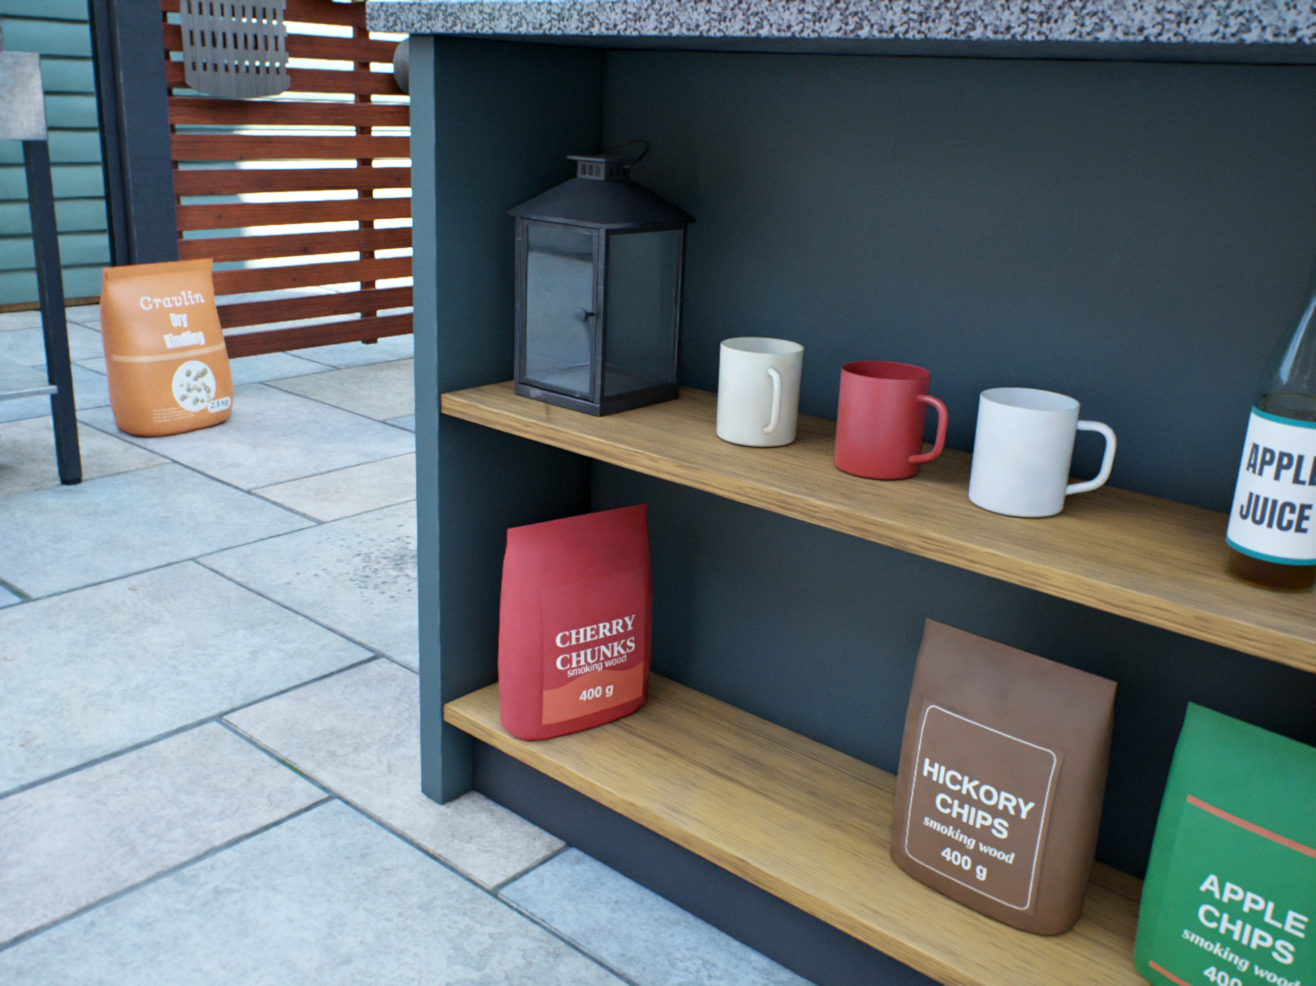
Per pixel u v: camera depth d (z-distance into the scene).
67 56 4.334
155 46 3.131
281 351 3.675
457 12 1.174
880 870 1.202
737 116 1.331
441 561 1.425
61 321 2.522
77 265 4.530
